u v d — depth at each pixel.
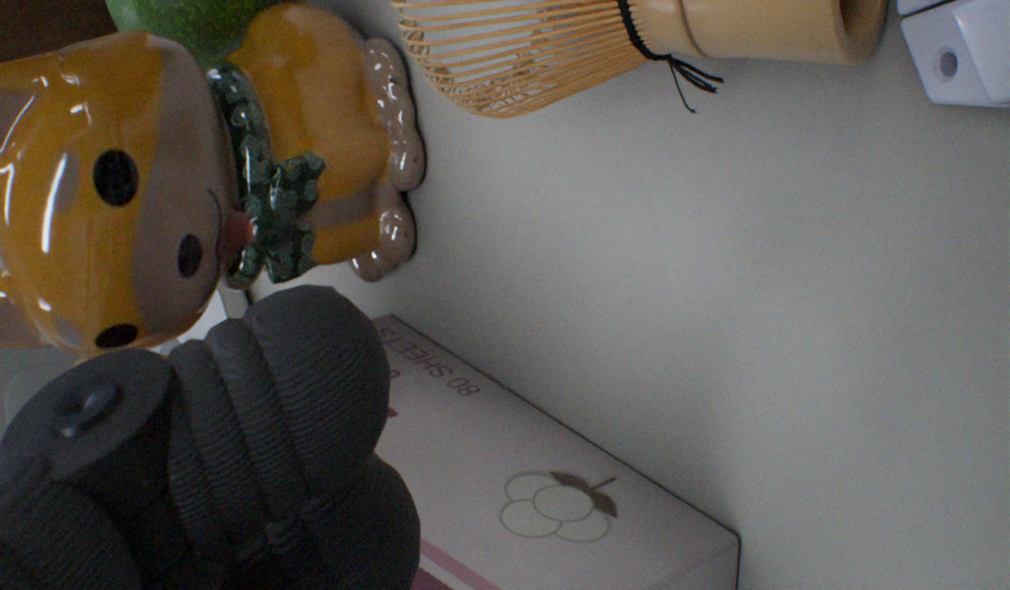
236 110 0.316
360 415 0.084
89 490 0.074
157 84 0.293
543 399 0.314
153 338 0.318
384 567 0.097
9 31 2.361
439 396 0.321
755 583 0.256
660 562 0.247
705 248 0.253
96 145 0.281
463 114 0.325
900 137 0.207
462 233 0.335
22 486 0.072
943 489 0.210
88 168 0.281
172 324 0.319
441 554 0.249
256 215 0.318
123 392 0.079
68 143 0.280
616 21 0.216
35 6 2.365
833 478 0.232
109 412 0.077
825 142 0.221
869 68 0.210
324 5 0.386
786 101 0.228
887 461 0.220
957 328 0.203
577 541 0.254
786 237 0.233
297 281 0.438
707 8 0.201
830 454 0.232
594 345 0.292
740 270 0.245
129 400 0.078
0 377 1.503
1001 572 0.202
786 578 0.248
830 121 0.219
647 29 0.215
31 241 0.285
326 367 0.082
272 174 0.321
